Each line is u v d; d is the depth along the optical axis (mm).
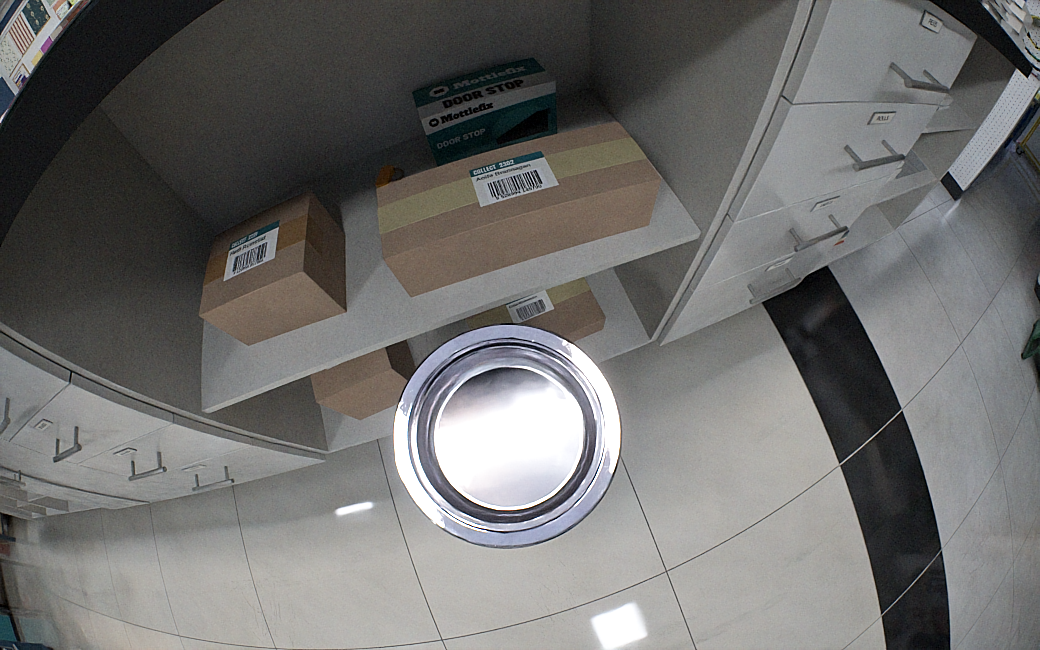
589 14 542
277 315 473
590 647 708
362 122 601
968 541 566
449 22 491
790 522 781
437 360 420
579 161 474
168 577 758
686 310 746
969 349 871
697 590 744
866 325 983
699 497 849
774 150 352
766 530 784
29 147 56
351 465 948
